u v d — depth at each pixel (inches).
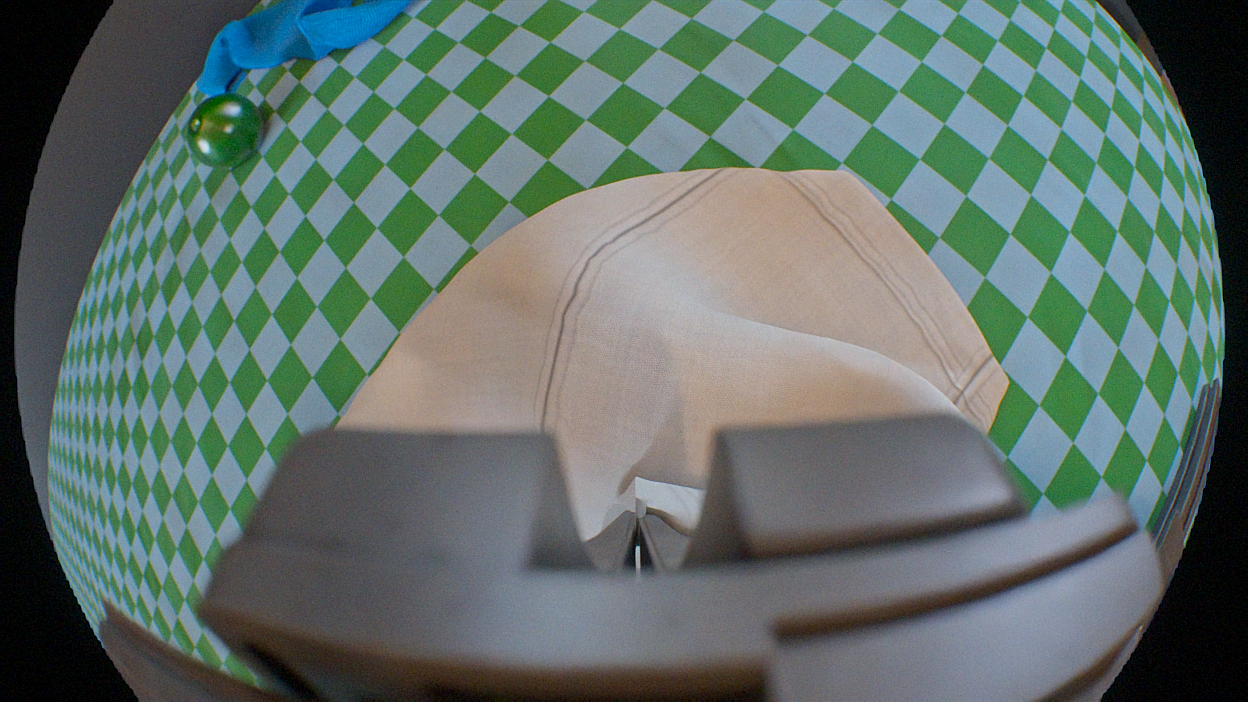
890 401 6.00
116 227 14.11
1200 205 6.40
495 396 7.95
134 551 10.94
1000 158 8.13
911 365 7.81
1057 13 8.27
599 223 8.14
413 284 10.05
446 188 10.34
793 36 9.46
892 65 8.92
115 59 10.17
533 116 10.25
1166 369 6.48
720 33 9.80
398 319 9.98
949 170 8.32
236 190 12.08
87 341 13.48
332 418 9.90
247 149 11.31
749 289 8.55
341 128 11.47
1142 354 6.75
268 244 11.28
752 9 9.78
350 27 11.11
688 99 9.62
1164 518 5.54
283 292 10.85
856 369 6.13
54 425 14.03
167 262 12.42
